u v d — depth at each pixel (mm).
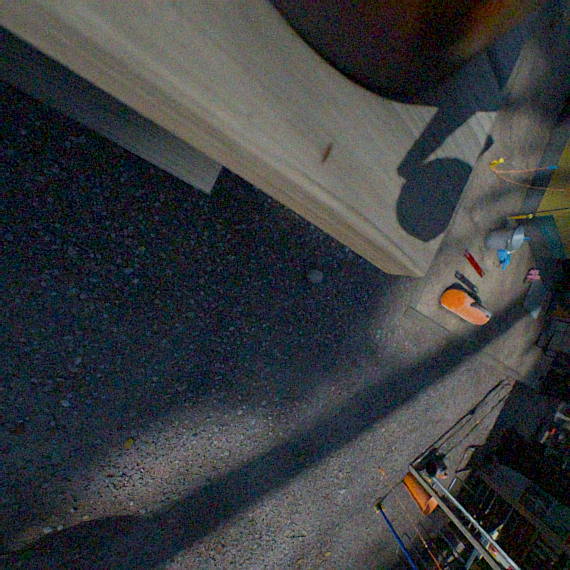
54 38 56
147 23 52
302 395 1047
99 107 318
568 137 1517
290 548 1299
